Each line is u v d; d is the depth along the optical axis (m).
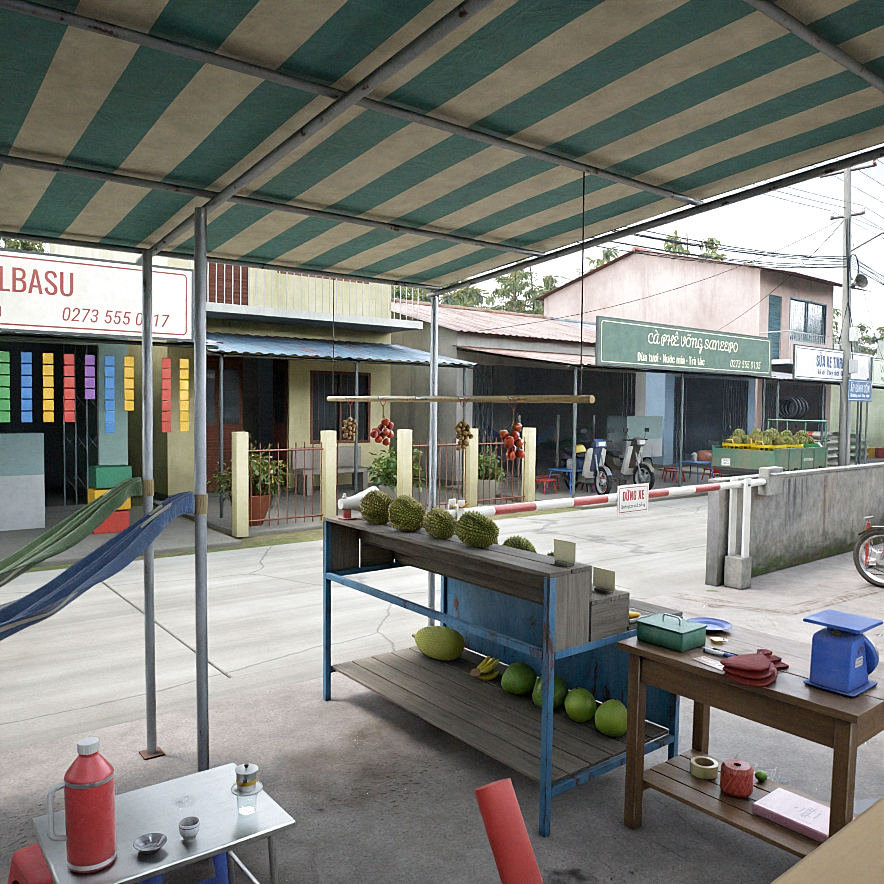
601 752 3.319
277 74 2.119
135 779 3.422
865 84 2.376
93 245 3.622
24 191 2.971
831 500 8.755
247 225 3.570
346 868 2.788
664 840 2.987
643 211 3.620
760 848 2.925
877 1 1.912
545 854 2.892
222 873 2.582
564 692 3.776
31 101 2.234
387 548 4.301
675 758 3.279
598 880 2.728
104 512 3.380
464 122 2.557
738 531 7.513
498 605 4.523
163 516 2.891
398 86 2.280
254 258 4.150
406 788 3.394
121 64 2.065
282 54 2.064
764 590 7.159
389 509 3.905
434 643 4.430
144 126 2.460
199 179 2.954
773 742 3.878
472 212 3.531
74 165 2.748
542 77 2.266
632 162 2.985
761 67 2.256
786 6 1.926
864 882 0.177
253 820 2.209
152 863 1.984
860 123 2.679
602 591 3.254
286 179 3.000
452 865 2.816
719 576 7.335
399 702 3.866
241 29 1.934
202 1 1.805
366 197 3.249
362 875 2.747
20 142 2.525
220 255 4.057
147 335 3.570
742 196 3.201
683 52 2.156
